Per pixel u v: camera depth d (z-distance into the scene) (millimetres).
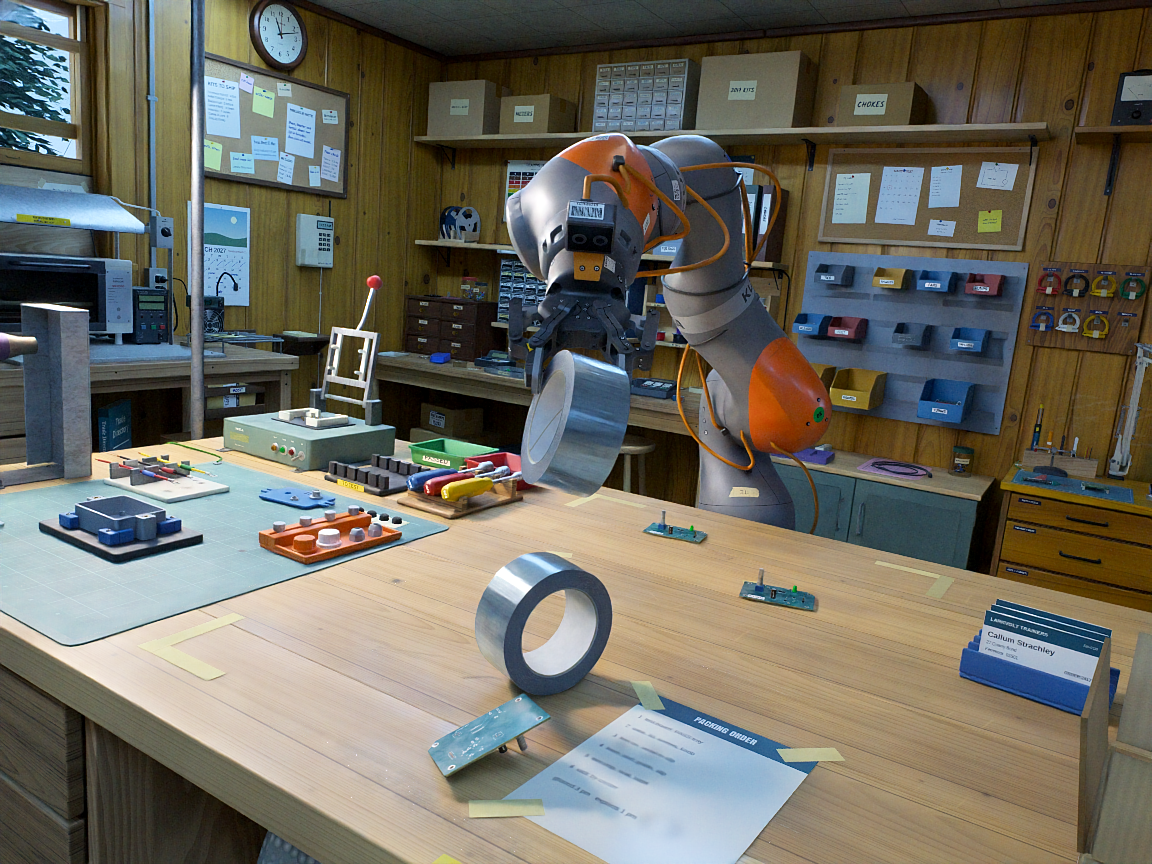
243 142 3423
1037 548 2585
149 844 868
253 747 612
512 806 568
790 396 1351
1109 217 2901
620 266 793
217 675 710
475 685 730
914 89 2978
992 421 3152
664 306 3707
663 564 1084
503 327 4121
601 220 708
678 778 616
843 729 707
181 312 3331
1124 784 390
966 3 2965
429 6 3505
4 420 2203
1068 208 2960
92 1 2870
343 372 4092
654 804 583
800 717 721
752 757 652
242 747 611
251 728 637
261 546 1019
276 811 574
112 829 829
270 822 579
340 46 3761
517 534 1159
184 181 3252
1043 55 2949
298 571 953
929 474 3058
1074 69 2905
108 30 2917
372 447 1511
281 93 3531
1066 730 736
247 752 606
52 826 824
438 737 645
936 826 585
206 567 942
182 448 1491
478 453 1561
